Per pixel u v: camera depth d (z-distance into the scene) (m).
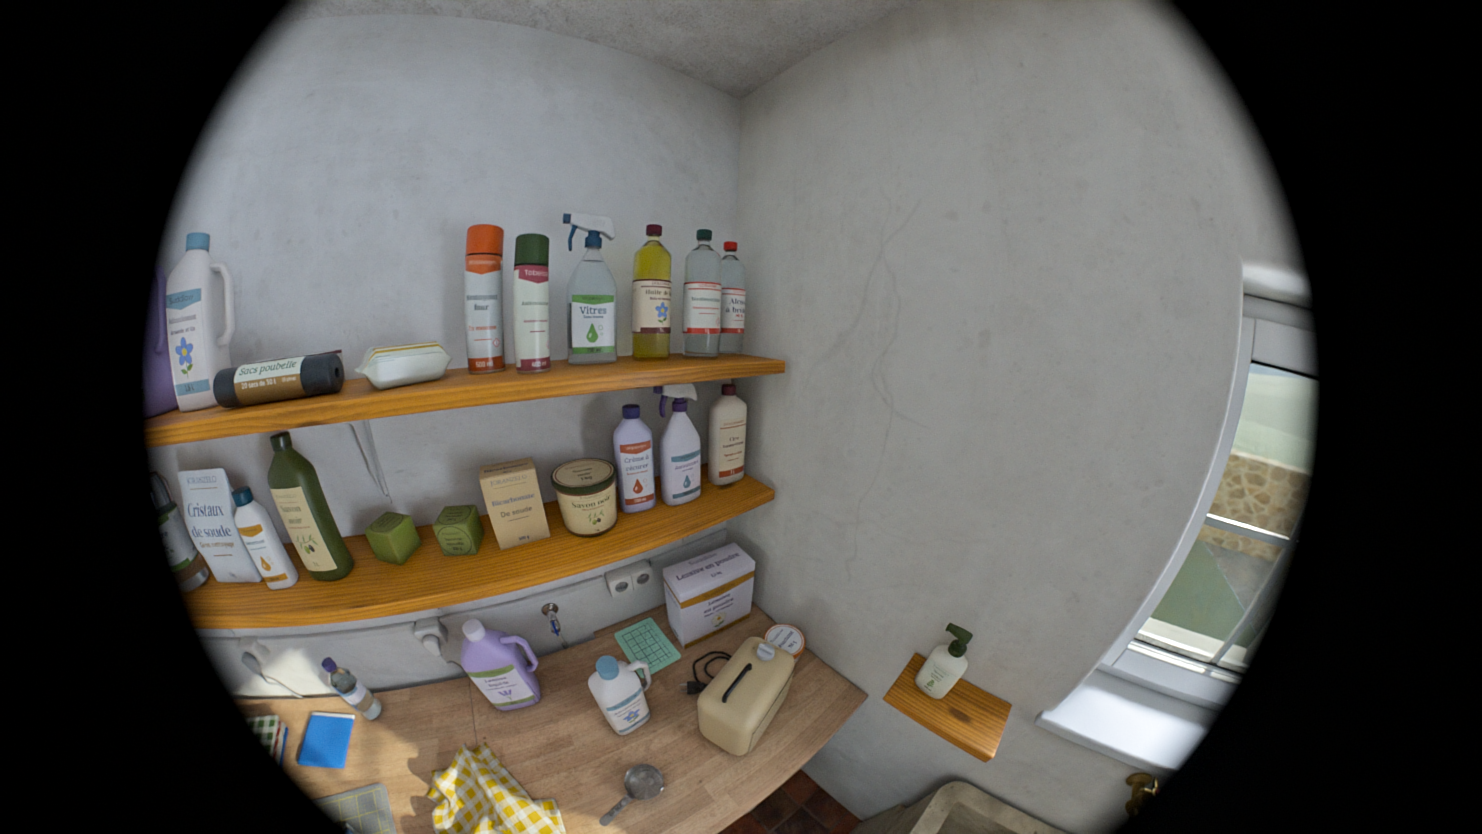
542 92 0.421
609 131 0.534
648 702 0.534
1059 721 0.190
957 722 0.285
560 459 0.623
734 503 0.673
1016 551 0.335
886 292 0.498
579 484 0.494
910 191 0.425
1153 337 0.179
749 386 0.823
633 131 0.566
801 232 0.627
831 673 0.622
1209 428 0.116
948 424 0.433
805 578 0.714
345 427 0.325
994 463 0.373
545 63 0.398
